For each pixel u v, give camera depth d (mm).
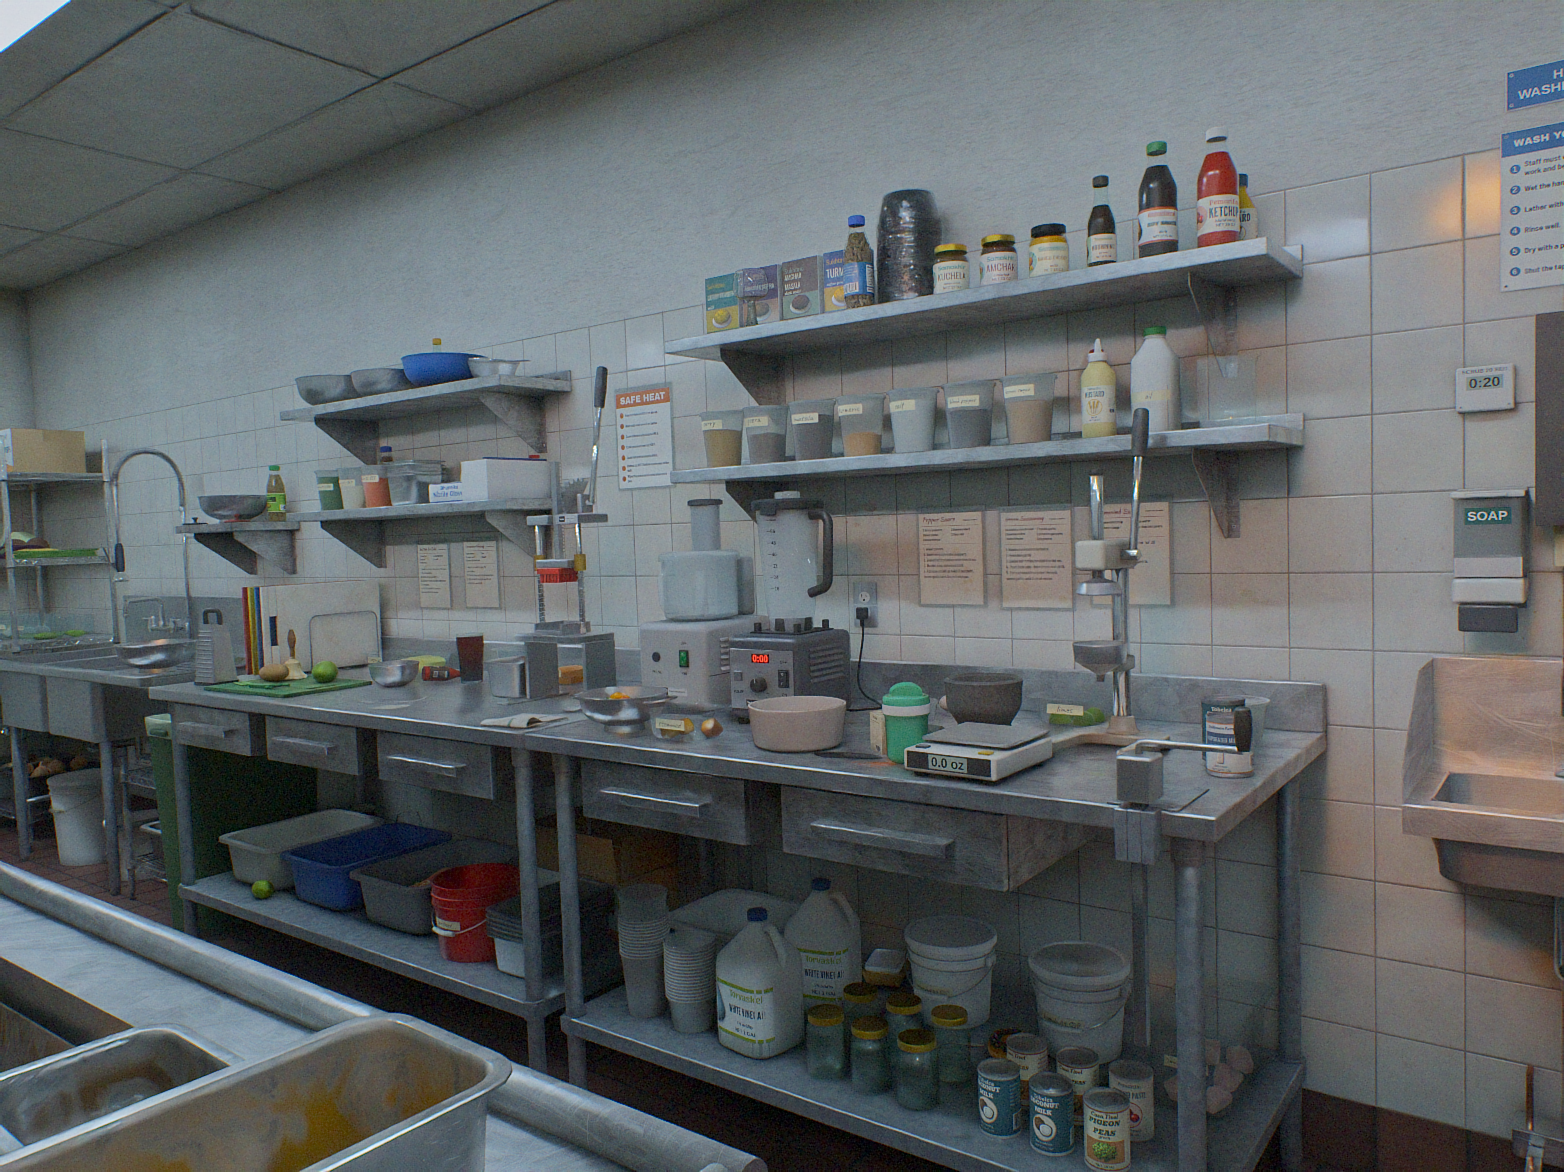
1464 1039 2131
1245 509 2305
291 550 4486
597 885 3035
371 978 3466
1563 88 1941
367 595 4042
